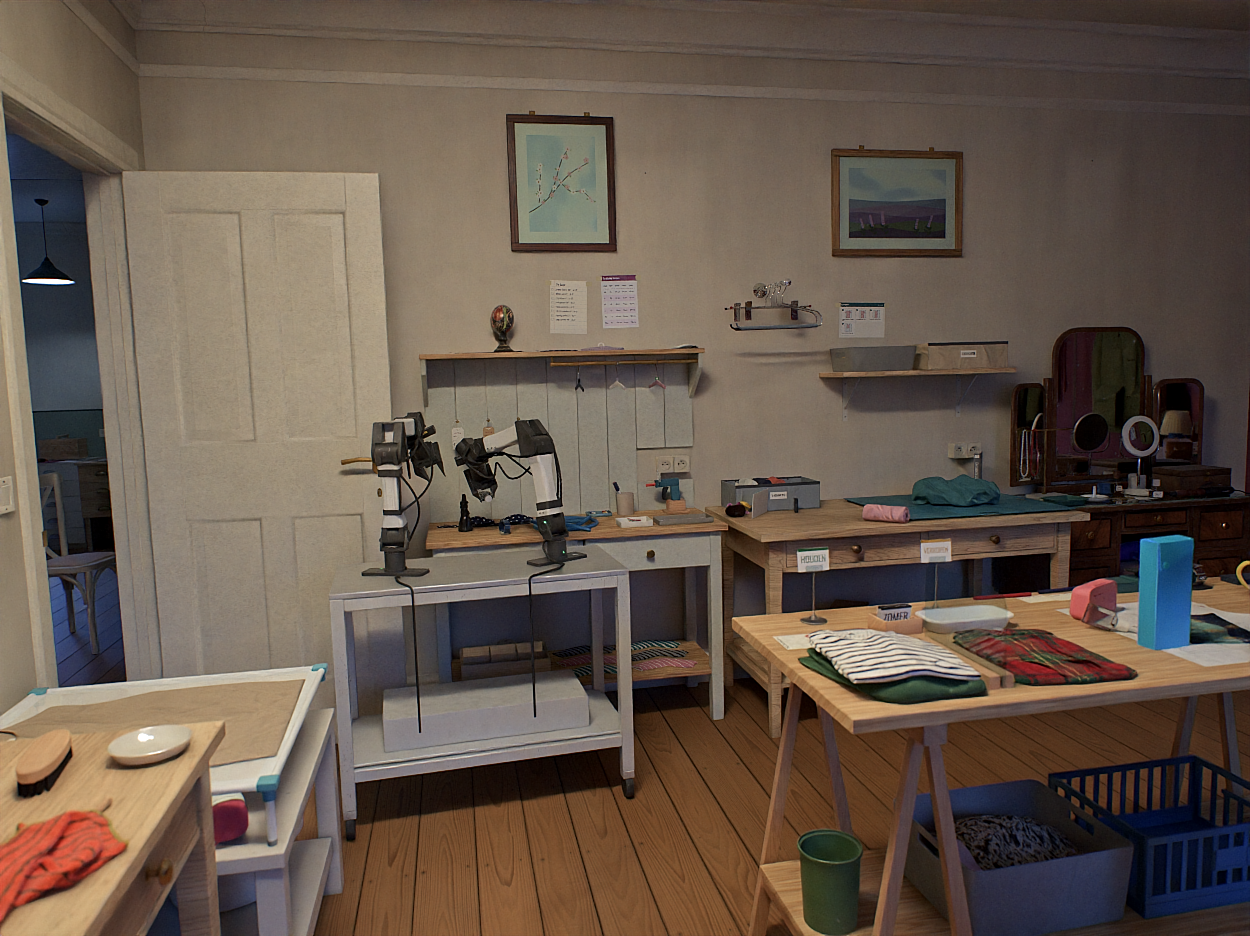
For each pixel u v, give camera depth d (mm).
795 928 1820
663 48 3474
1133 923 1745
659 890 2249
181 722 1871
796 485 3549
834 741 2015
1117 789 2713
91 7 2738
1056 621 1910
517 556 2914
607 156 3465
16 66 2191
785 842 2462
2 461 2070
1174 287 4049
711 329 3638
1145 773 2813
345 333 3081
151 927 1894
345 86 3275
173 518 3039
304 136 3263
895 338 3802
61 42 2506
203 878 1423
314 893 2005
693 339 3627
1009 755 2971
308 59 3241
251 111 3220
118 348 2987
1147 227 3992
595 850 2448
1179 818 2107
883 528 3115
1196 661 1628
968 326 3864
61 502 4683
